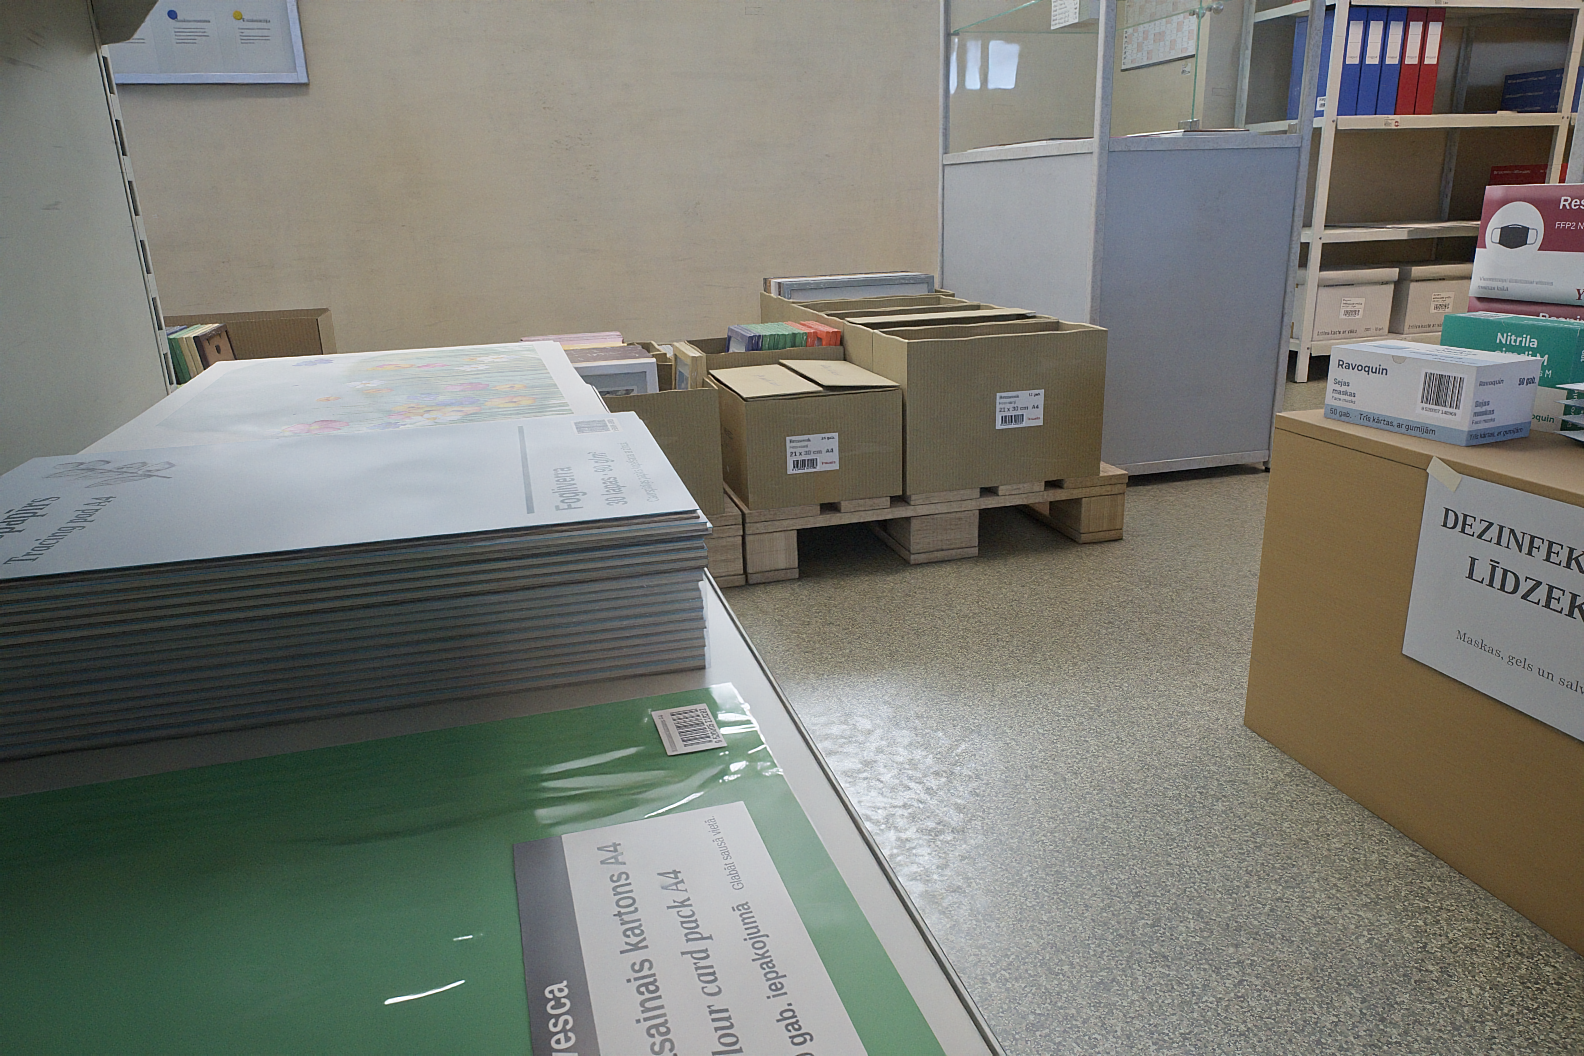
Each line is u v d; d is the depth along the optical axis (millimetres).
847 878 296
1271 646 1397
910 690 1601
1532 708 1038
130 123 3699
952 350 2031
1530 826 1056
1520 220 1276
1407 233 3855
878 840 1234
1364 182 4318
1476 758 1109
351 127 3881
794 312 2729
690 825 303
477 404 731
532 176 4088
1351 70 3639
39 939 264
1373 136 4270
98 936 265
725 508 2038
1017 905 1115
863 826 321
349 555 384
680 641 426
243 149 3810
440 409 718
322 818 313
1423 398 1183
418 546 391
